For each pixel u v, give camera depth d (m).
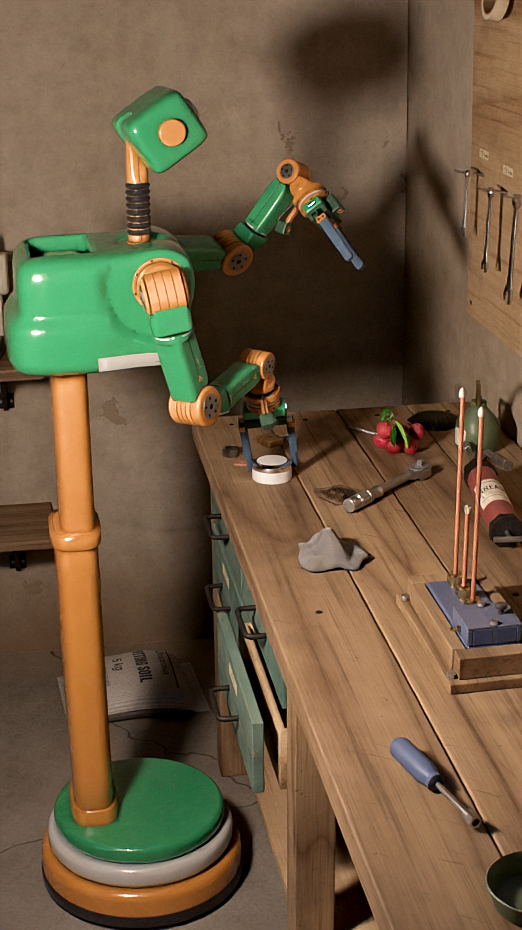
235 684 2.483
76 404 2.548
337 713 1.928
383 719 1.911
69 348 2.423
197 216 3.587
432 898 1.543
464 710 1.928
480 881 1.570
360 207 3.645
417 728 1.887
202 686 3.747
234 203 3.591
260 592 2.289
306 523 2.552
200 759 3.410
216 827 2.871
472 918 1.508
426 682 2.004
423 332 3.595
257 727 2.317
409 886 1.565
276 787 2.860
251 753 2.342
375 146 3.595
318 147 3.574
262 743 2.329
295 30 3.461
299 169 2.775
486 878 1.525
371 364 3.800
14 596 3.870
